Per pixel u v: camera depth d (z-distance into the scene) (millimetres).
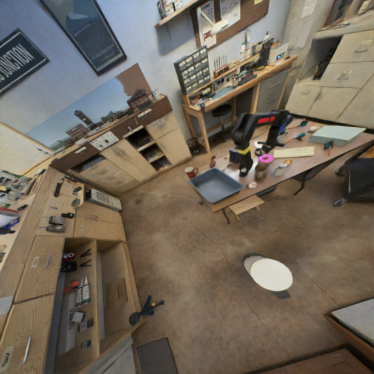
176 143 1864
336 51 1218
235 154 836
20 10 923
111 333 1163
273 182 745
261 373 796
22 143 1556
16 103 1283
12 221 961
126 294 1292
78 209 1413
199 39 1341
